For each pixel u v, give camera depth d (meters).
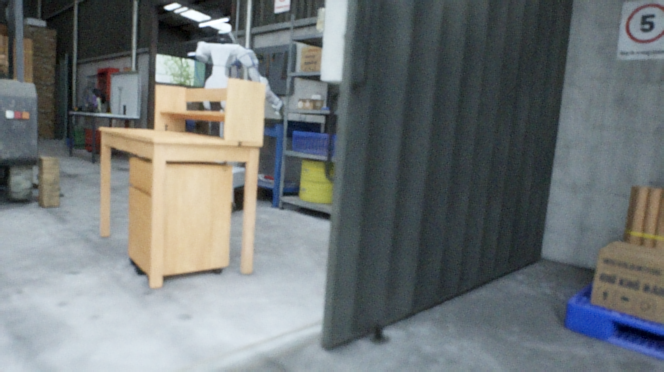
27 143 3.337
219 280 2.250
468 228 2.241
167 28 15.876
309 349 1.618
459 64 1.945
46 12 12.131
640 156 2.709
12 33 4.407
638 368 1.632
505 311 2.118
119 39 8.464
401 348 1.677
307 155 3.964
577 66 2.941
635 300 1.828
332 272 1.571
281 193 4.232
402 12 1.629
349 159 1.535
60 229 2.952
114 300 1.902
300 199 4.204
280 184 4.238
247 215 2.326
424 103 1.810
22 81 3.703
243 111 2.213
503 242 2.584
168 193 2.088
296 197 4.304
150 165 2.054
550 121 2.827
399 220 1.799
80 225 3.099
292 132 4.422
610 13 2.790
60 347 1.484
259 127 2.282
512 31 2.292
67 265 2.280
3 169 3.599
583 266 2.959
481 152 2.226
